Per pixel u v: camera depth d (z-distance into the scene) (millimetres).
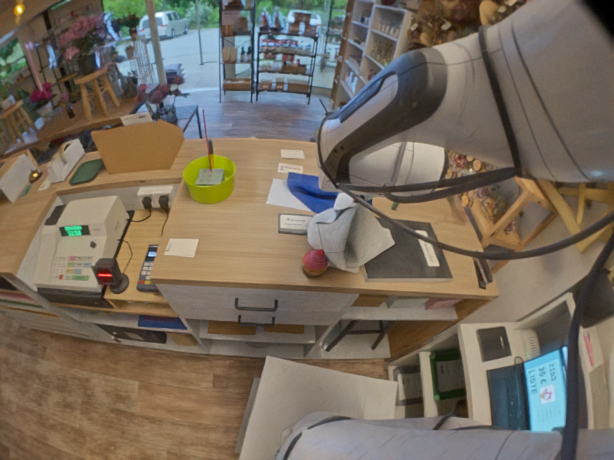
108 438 1176
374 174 275
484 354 708
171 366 1420
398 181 277
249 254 660
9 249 652
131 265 806
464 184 128
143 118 632
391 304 829
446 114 107
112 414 1249
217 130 2622
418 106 116
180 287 662
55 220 764
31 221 715
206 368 1428
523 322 707
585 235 79
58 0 1003
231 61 2578
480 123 92
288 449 193
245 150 883
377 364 1468
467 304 789
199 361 1445
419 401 1277
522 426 560
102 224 736
